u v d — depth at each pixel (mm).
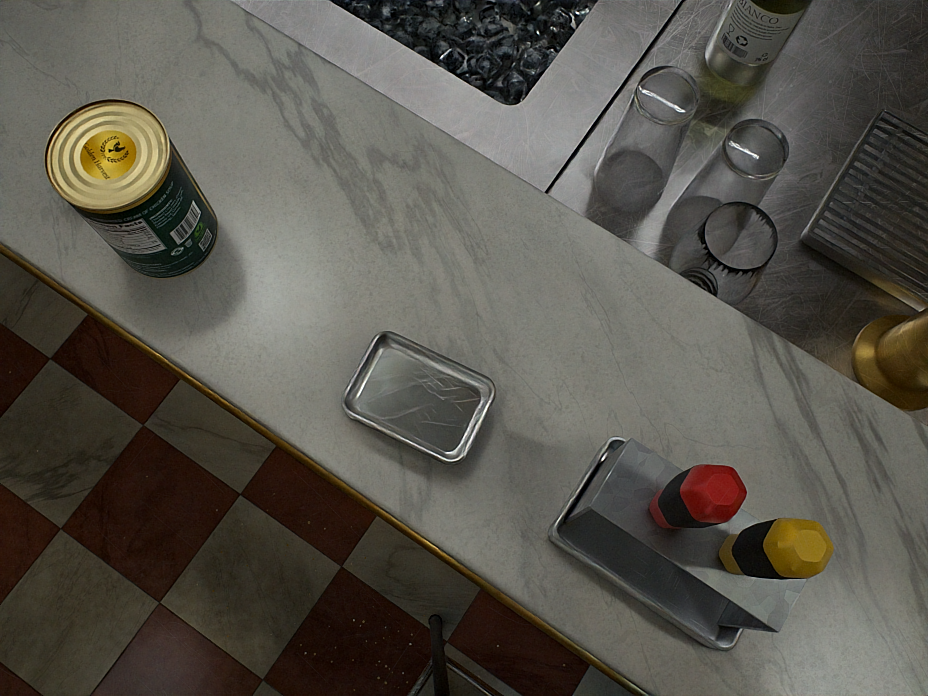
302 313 643
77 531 1661
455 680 1598
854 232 866
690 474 416
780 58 949
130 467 1698
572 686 1600
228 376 628
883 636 585
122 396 1739
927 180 885
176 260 622
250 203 667
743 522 494
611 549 594
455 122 917
